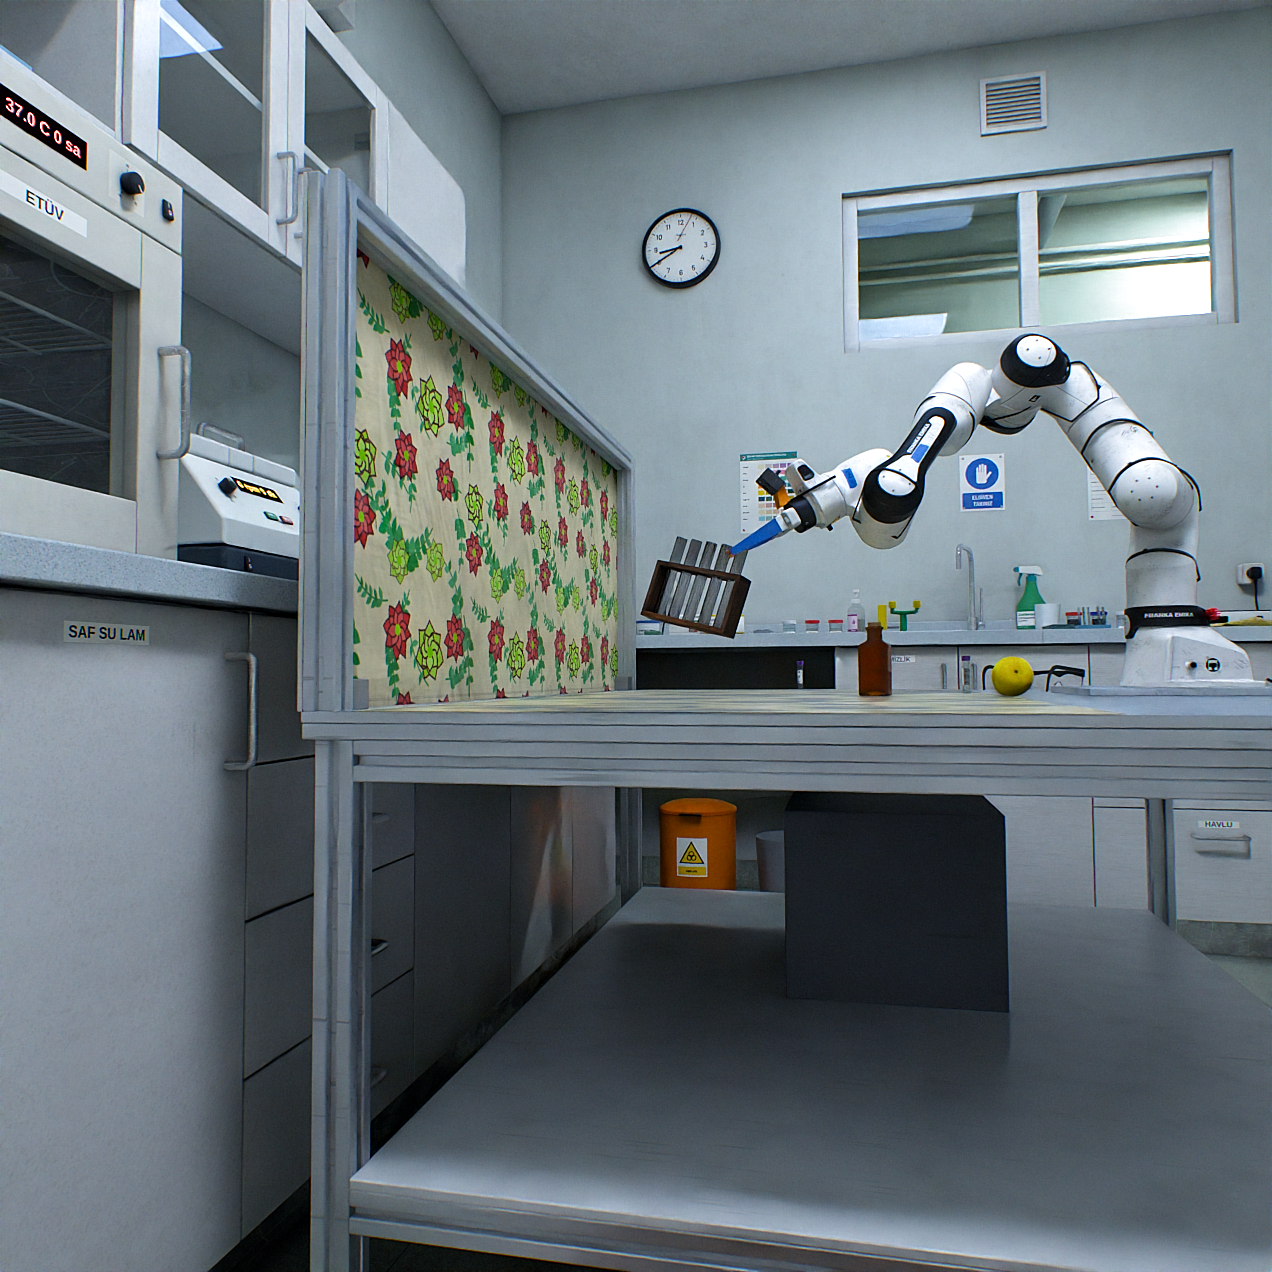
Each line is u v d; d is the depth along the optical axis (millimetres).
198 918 1065
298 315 2104
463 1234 990
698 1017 1496
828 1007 1538
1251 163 3193
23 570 812
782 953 1837
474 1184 1008
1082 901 2632
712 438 3561
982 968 1519
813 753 932
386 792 1493
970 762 900
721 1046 1379
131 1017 965
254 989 1161
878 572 3406
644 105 3675
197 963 1062
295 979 1246
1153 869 2128
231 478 1431
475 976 1827
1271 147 3182
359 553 1172
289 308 2064
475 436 1538
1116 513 3239
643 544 3602
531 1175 1025
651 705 1170
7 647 830
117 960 948
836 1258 907
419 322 1344
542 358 3724
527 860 2122
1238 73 3214
